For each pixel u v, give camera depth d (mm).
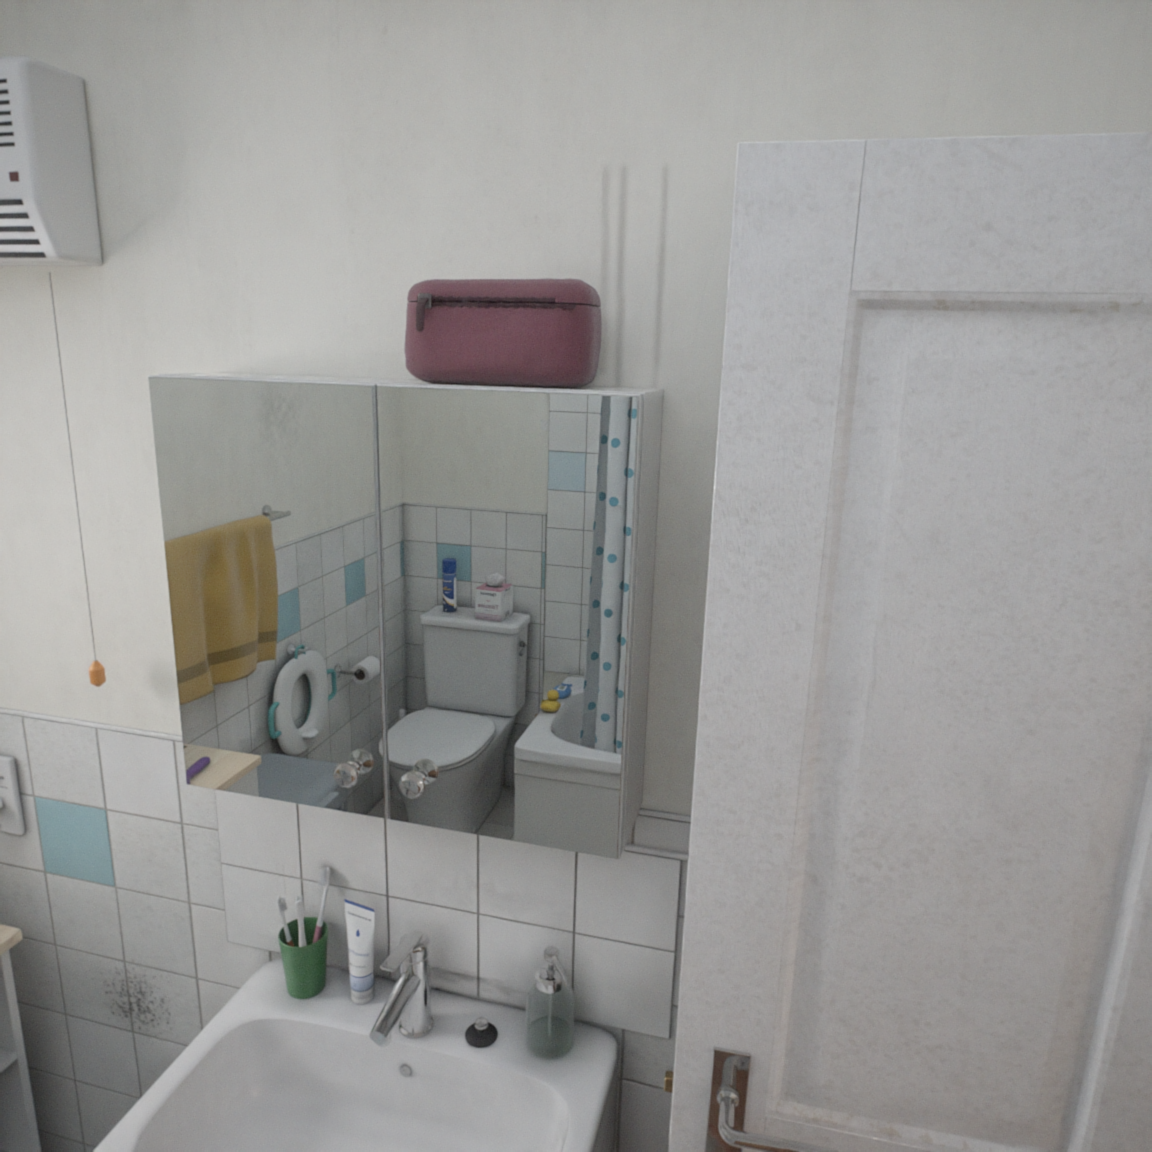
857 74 925
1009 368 734
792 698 842
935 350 745
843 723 845
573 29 987
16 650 1429
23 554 1377
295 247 1136
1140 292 696
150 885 1471
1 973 1485
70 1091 1654
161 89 1132
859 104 931
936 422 757
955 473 763
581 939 1265
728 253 1001
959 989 880
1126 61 863
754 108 958
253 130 1113
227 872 1413
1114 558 751
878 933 885
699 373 1041
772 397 779
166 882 1460
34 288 1255
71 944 1556
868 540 797
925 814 844
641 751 1142
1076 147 682
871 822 858
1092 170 684
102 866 1490
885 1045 914
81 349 1259
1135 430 724
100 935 1531
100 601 1360
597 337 985
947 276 724
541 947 1287
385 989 1360
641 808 1196
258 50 1087
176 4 1100
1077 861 821
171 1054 1556
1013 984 865
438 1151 1236
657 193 1005
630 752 1054
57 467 1320
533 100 1016
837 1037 924
